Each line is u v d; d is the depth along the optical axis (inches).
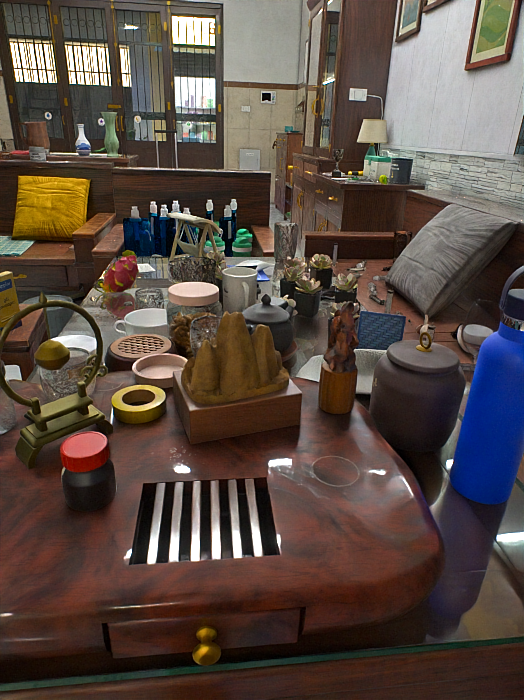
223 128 260.69
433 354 25.59
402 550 16.66
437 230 68.88
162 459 20.80
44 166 103.37
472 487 22.76
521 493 24.39
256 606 14.96
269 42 245.23
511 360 19.90
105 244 79.82
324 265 52.76
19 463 20.24
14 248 93.50
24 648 14.49
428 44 104.89
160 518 17.70
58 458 20.63
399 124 121.29
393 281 74.63
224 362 22.02
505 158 78.31
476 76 86.60
